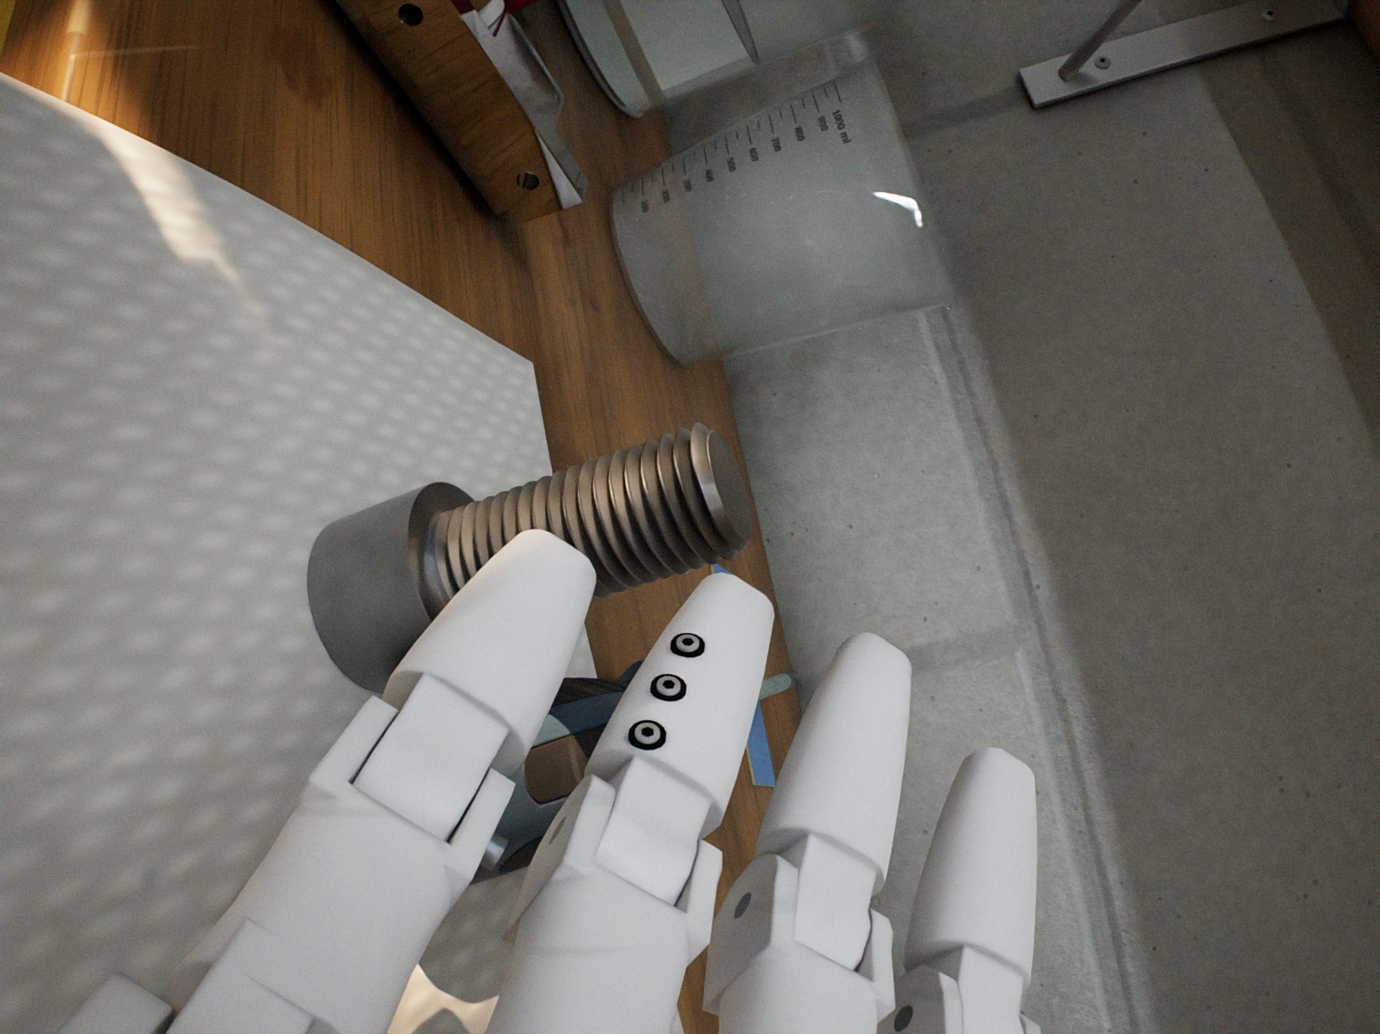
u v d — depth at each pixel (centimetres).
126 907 9.8
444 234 22.4
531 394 24.4
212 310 13.9
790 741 38.6
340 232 18.1
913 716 40.1
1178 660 36.7
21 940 8.4
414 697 8.0
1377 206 36.5
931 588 40.9
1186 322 39.0
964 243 43.3
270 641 13.5
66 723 9.8
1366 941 31.7
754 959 8.4
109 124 12.4
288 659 13.8
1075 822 36.9
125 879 9.9
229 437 13.7
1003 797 11.1
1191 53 40.3
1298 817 33.7
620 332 32.9
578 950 7.0
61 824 9.3
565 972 6.8
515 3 29.5
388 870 6.5
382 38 19.8
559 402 26.3
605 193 35.9
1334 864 32.8
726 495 13.6
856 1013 8.0
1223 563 36.7
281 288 15.7
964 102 44.7
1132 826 36.0
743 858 29.8
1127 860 35.8
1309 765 33.9
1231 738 35.3
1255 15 39.5
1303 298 37.2
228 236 14.6
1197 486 37.6
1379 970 31.3
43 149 11.1
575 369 28.1
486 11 20.7
